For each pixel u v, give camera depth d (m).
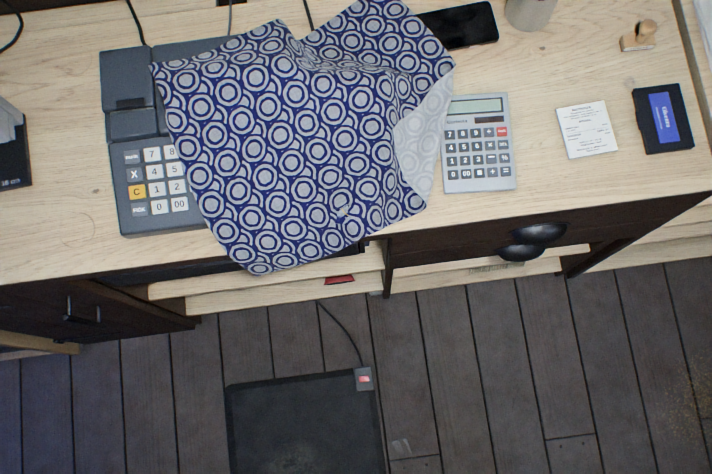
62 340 1.696
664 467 1.802
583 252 1.608
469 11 1.102
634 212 1.122
